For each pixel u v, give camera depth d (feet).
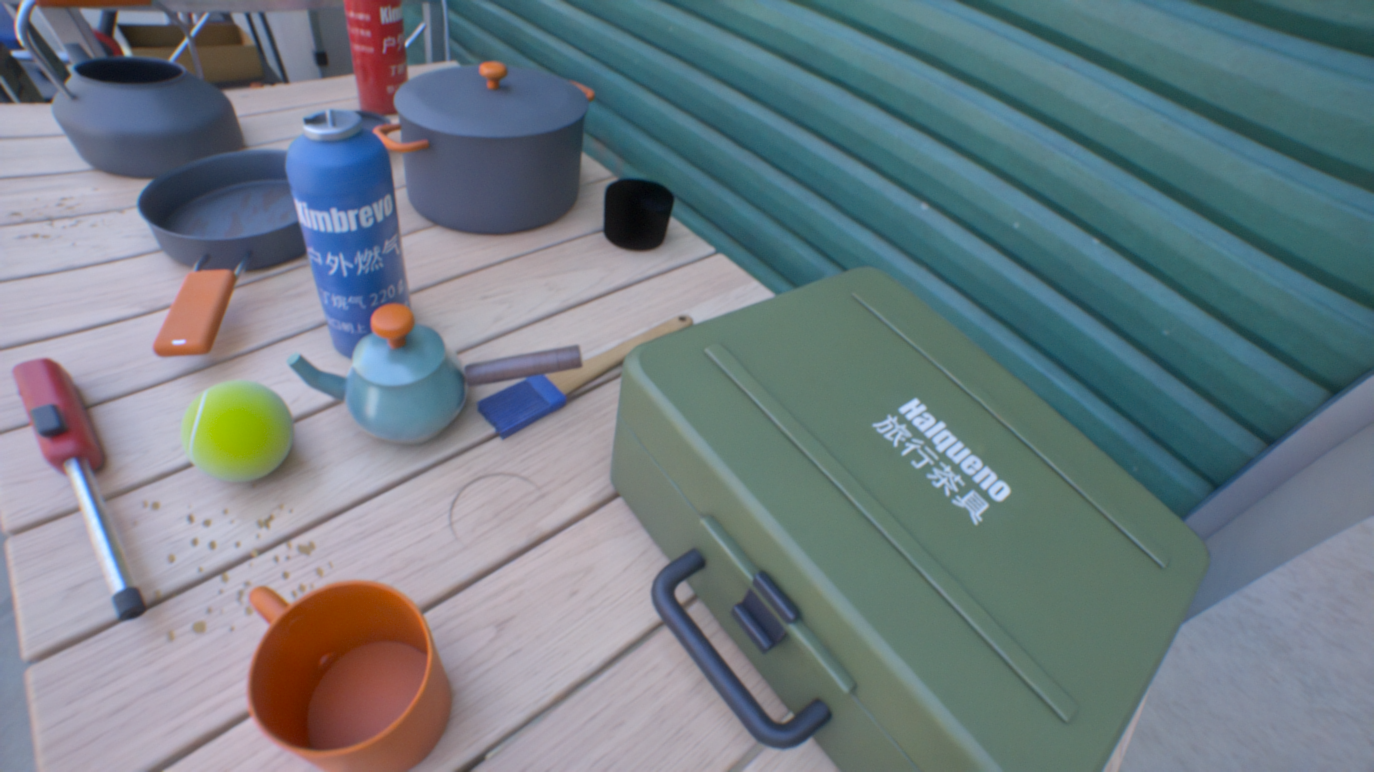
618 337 1.776
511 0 3.894
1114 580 1.017
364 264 1.325
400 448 1.365
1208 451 1.904
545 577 1.232
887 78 2.269
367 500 1.279
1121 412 2.118
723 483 1.023
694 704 1.114
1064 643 0.908
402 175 2.162
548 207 2.038
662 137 3.355
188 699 0.917
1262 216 1.563
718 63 2.848
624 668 1.136
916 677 0.829
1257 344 1.708
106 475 1.145
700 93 3.015
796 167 2.776
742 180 3.047
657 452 1.167
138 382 1.315
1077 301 2.093
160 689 0.918
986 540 1.027
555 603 1.198
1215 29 1.489
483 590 1.181
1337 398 1.549
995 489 1.113
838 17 2.323
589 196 2.288
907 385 1.272
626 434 1.247
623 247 2.072
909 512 1.038
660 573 1.141
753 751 2.273
